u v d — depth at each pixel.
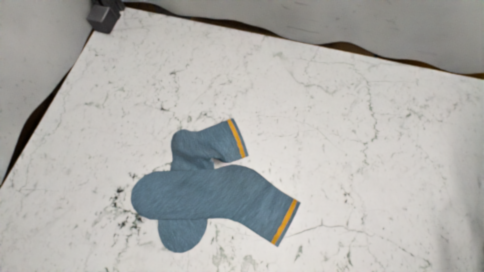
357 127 0.454
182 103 0.475
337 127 0.454
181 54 0.515
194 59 0.510
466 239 0.386
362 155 0.435
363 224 0.395
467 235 0.388
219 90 0.484
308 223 0.397
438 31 0.430
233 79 0.492
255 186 0.416
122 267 0.378
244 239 0.390
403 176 0.421
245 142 0.446
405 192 0.412
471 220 0.395
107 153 0.441
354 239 0.388
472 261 0.375
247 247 0.385
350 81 0.488
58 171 0.431
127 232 0.395
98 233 0.395
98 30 0.532
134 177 0.426
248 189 0.414
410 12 0.407
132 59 0.512
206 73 0.498
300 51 0.514
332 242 0.387
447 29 0.423
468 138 0.444
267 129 0.454
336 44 1.289
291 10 0.459
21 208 0.410
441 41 0.448
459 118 0.458
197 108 0.471
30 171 0.432
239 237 0.391
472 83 0.483
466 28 0.411
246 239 0.389
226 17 0.541
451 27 0.418
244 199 0.409
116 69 0.503
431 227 0.393
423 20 0.412
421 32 0.435
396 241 0.386
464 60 0.460
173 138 0.423
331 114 0.463
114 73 0.500
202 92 0.483
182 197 0.406
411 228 0.392
